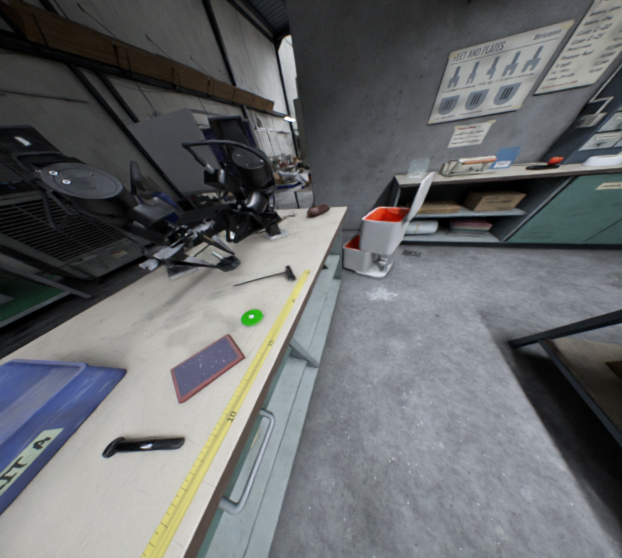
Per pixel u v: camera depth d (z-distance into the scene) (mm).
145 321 391
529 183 1413
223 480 187
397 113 1388
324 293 919
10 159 294
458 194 1758
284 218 884
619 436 538
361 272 1604
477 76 1145
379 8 1034
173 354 311
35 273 2618
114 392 268
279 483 601
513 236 1534
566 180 1148
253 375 263
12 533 168
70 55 2582
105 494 182
